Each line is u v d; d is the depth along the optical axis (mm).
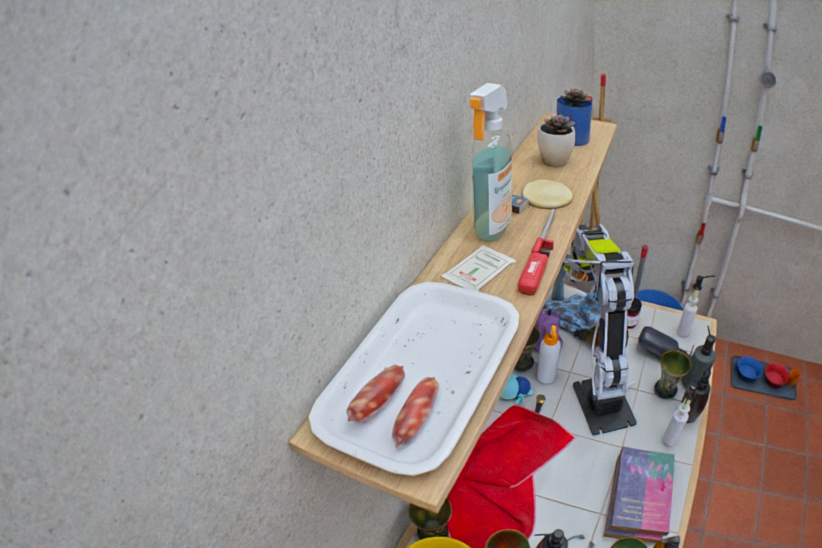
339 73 538
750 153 1767
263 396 546
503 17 933
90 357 336
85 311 327
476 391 614
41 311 290
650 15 1707
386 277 745
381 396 608
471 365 675
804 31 1386
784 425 1889
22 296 274
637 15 1735
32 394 289
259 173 469
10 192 252
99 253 330
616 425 1230
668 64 1790
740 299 2202
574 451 1198
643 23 1742
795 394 2001
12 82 231
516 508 1085
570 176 1053
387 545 1015
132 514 389
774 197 1844
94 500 348
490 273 819
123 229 346
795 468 1698
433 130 773
